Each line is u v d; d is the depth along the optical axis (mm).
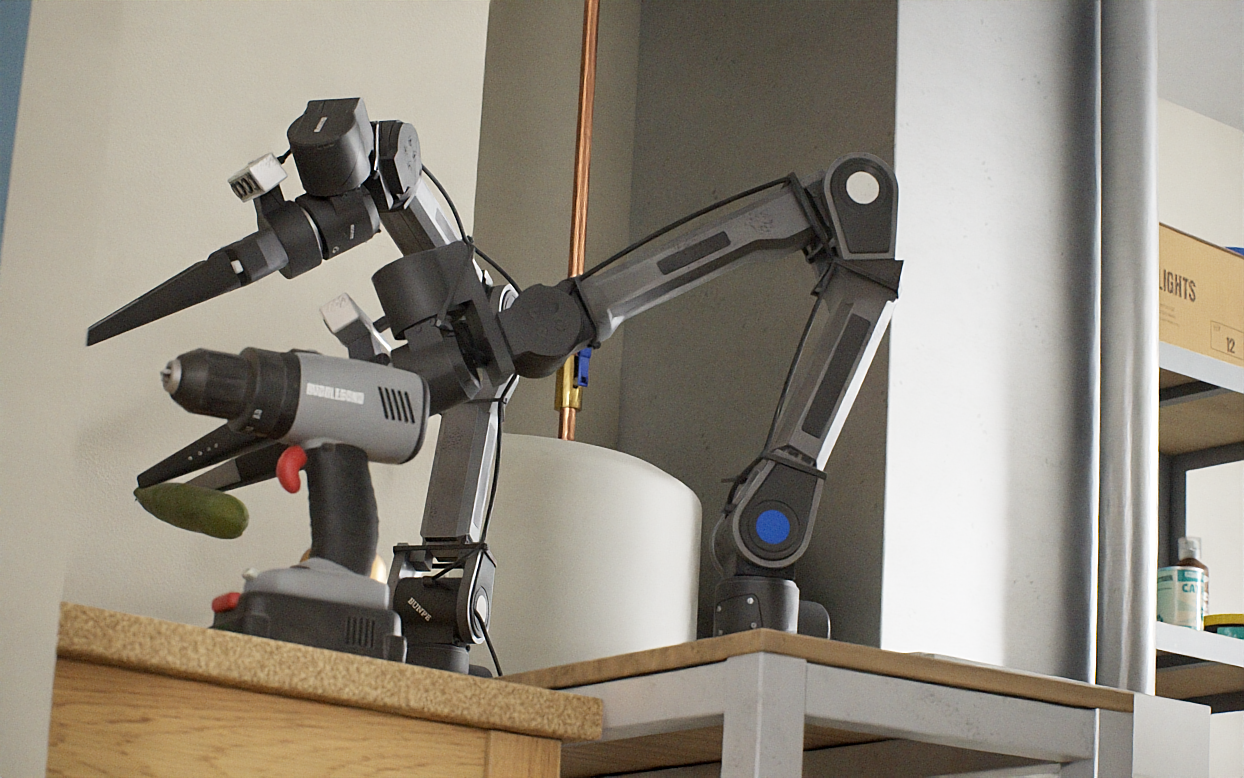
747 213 2264
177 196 2982
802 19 3946
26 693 1539
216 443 2193
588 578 3376
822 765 2325
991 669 2021
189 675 1807
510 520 3365
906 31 3793
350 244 2406
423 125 3200
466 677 1923
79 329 1600
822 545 3694
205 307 2981
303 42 3117
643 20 4239
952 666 2000
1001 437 3771
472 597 2570
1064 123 3962
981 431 3749
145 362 2924
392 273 2200
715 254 2251
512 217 4091
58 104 1615
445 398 2194
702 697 1954
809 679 1928
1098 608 3787
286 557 2990
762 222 2265
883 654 1966
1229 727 4884
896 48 3779
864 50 3830
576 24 4229
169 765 1799
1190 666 4323
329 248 2393
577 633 3355
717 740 2329
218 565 2937
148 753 1791
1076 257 3928
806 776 2339
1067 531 3821
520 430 4034
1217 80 4956
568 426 3709
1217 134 5144
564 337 2200
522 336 2194
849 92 3836
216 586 2931
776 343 3849
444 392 2190
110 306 2909
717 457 3897
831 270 2241
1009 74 3907
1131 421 3820
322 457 1982
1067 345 3884
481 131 4083
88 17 1638
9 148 1591
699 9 4136
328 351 3068
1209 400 4525
